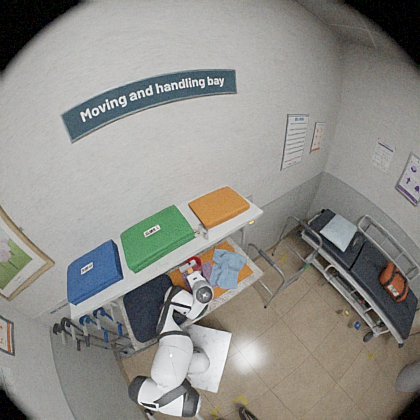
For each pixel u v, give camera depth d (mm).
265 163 925
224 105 540
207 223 625
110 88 283
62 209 429
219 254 1107
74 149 345
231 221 661
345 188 1416
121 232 673
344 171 1325
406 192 682
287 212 1640
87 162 404
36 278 455
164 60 302
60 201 407
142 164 540
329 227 1336
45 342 495
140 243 559
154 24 167
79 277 474
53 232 442
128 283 514
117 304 996
